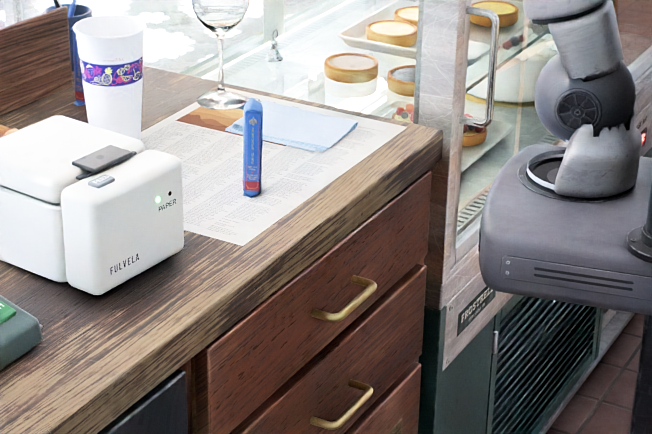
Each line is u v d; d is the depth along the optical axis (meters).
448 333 2.144
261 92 2.054
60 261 1.500
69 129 1.585
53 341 1.413
